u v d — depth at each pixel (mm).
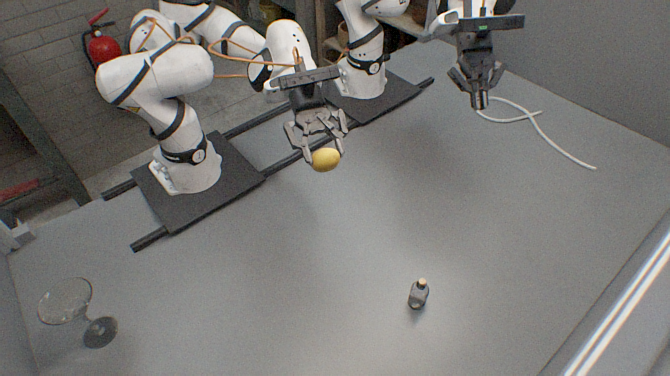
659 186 1113
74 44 1978
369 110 1343
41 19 1831
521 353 815
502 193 1112
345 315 882
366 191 1130
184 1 1069
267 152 1252
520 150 1229
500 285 920
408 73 1540
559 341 829
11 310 858
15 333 812
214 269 970
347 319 875
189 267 975
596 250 977
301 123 855
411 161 1208
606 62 1244
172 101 990
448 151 1234
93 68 1997
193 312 895
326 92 1421
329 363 812
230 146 1237
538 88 1452
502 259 967
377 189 1134
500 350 820
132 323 880
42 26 1848
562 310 875
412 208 1084
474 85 855
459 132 1294
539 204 1081
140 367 815
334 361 815
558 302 888
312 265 971
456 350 823
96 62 1974
